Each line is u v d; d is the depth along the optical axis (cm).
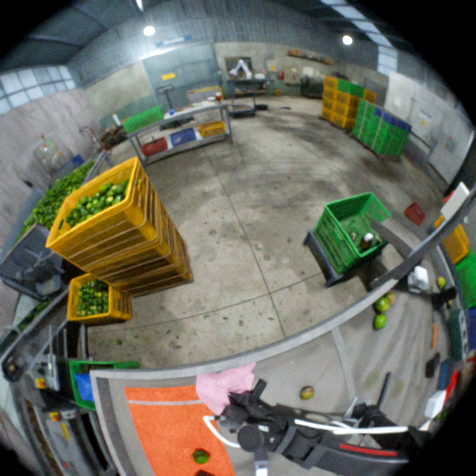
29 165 146.5
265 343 102.7
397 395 17.5
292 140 228.8
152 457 24.6
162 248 88.5
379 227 60.7
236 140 248.3
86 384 74.3
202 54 295.2
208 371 37.9
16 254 77.5
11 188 111.8
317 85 406.2
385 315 37.1
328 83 179.5
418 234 46.1
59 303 105.8
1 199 93.5
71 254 69.1
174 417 35.2
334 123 247.6
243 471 19.7
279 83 422.2
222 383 36.6
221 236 153.0
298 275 122.2
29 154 141.8
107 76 273.6
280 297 116.9
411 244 47.0
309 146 214.2
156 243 83.0
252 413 23.5
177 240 125.5
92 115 359.1
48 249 92.1
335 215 104.9
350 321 41.1
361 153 195.5
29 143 134.4
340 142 217.9
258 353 38.2
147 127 184.9
